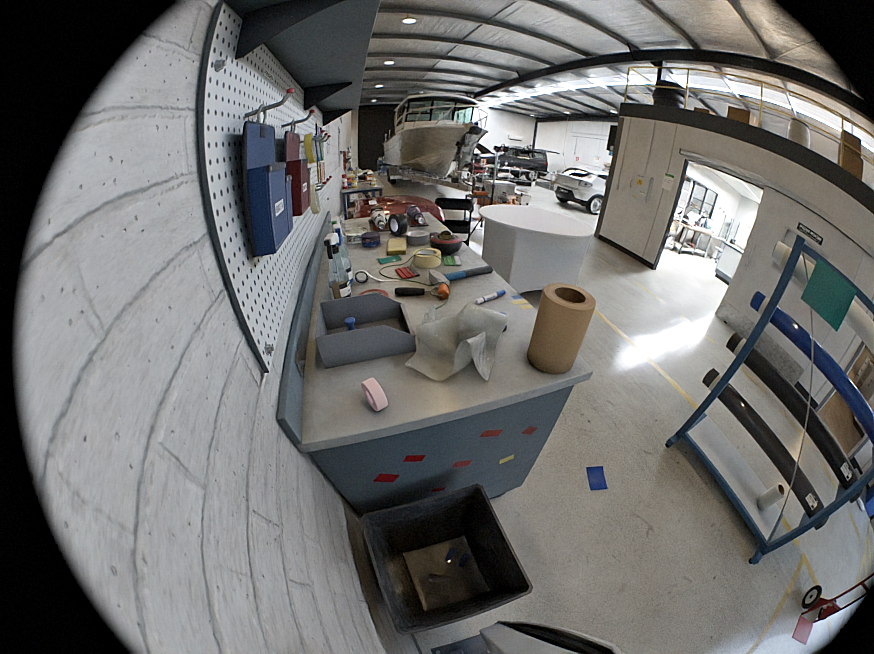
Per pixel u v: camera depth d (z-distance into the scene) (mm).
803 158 1130
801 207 1483
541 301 641
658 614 727
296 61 345
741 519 1039
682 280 4165
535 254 2530
